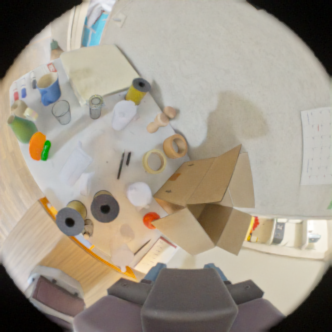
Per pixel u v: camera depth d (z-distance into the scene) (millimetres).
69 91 229
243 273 627
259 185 385
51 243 163
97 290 206
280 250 546
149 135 440
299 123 142
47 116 191
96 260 247
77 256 210
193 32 154
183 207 288
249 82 192
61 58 138
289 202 285
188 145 549
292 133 178
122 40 268
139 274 1029
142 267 365
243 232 388
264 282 389
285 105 152
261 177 358
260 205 434
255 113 244
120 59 308
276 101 168
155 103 464
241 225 418
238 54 147
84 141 287
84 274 202
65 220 176
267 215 412
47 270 107
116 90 315
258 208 454
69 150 256
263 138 272
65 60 155
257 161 338
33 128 137
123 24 177
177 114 463
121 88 327
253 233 1397
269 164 302
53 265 139
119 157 363
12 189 298
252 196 384
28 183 446
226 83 244
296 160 203
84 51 194
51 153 215
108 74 287
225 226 447
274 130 226
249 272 593
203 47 187
